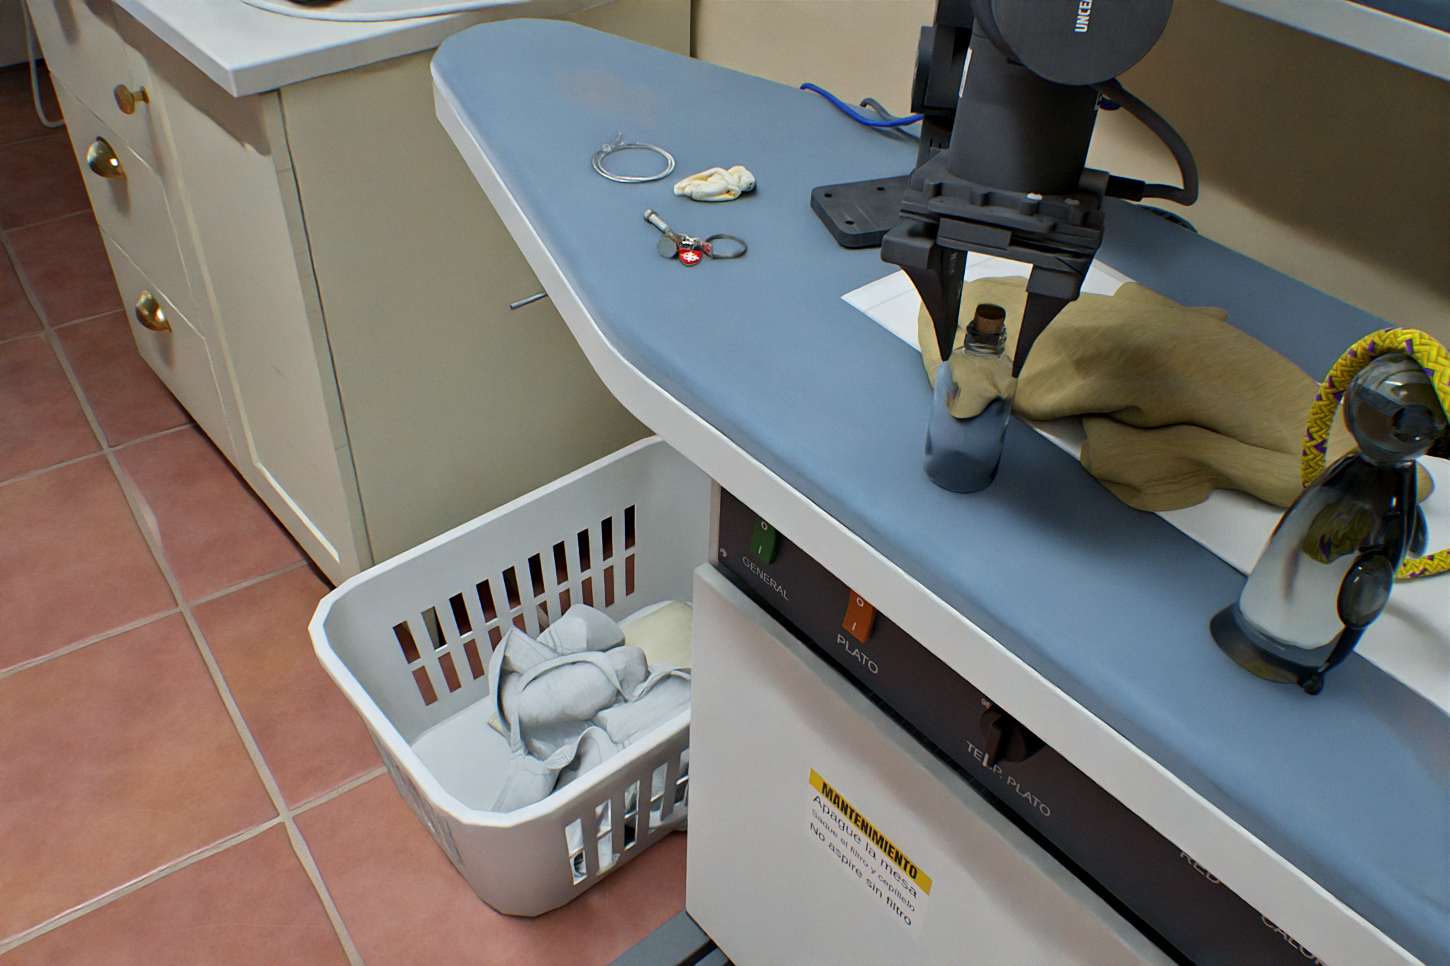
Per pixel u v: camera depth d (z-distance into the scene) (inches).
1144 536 25.21
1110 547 24.93
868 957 41.58
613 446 70.09
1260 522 25.53
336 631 57.63
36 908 56.96
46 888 57.74
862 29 51.01
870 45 51.02
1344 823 20.12
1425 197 36.66
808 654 37.58
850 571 26.91
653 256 33.04
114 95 57.85
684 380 29.21
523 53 43.19
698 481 68.43
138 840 59.78
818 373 29.20
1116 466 25.64
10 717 65.10
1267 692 22.17
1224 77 39.93
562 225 34.16
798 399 28.40
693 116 39.71
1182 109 41.49
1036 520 25.48
